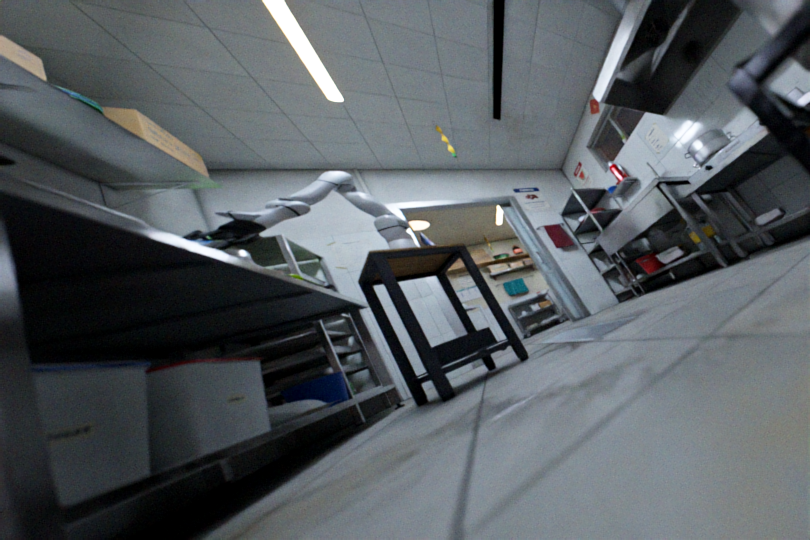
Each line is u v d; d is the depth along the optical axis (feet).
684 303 2.490
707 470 0.444
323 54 4.778
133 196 4.254
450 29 5.185
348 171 7.255
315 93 5.297
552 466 0.656
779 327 0.933
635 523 0.402
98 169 3.717
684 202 5.167
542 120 8.476
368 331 4.474
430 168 8.510
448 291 4.260
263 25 4.155
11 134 3.074
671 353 1.153
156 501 2.748
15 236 1.477
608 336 2.430
